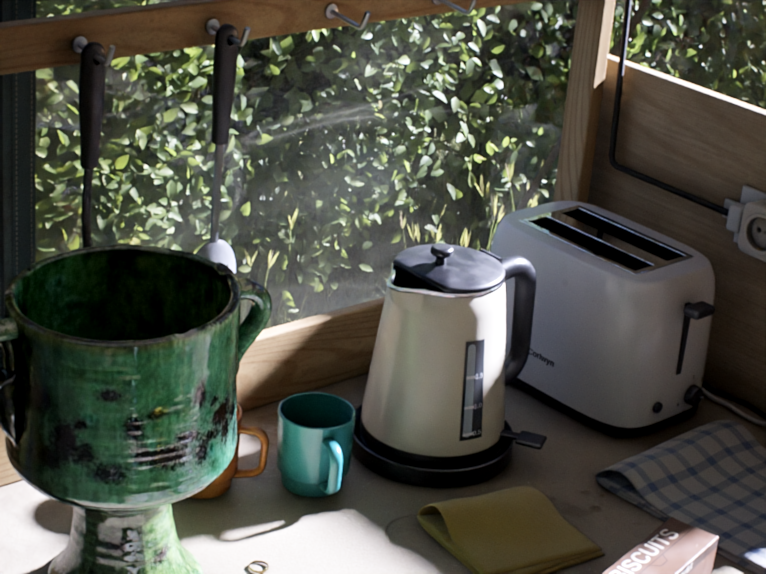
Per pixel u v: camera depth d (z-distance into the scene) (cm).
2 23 141.2
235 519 157.4
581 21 191.9
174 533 143.6
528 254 182.3
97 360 125.4
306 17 162.4
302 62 492.4
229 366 133.5
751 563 155.8
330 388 184.7
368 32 470.1
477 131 550.4
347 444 160.9
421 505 162.6
